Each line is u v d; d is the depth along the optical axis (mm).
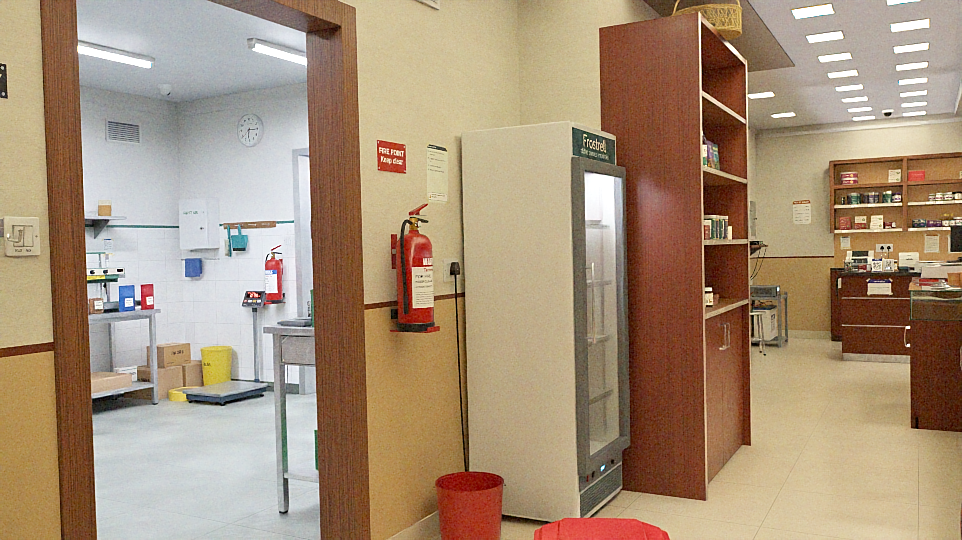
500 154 3571
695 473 3890
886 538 3334
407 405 3318
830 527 3477
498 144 3574
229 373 7251
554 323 3476
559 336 3467
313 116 3016
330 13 2881
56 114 1964
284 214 7057
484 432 3664
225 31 5248
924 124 9459
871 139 9734
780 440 5010
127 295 6466
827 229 10009
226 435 5508
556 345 3476
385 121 3194
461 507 3234
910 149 9539
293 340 3756
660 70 3897
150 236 7380
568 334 3448
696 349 3865
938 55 6364
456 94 3685
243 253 7302
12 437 1876
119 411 6449
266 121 7116
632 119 3974
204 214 7311
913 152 9525
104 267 6962
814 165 10053
